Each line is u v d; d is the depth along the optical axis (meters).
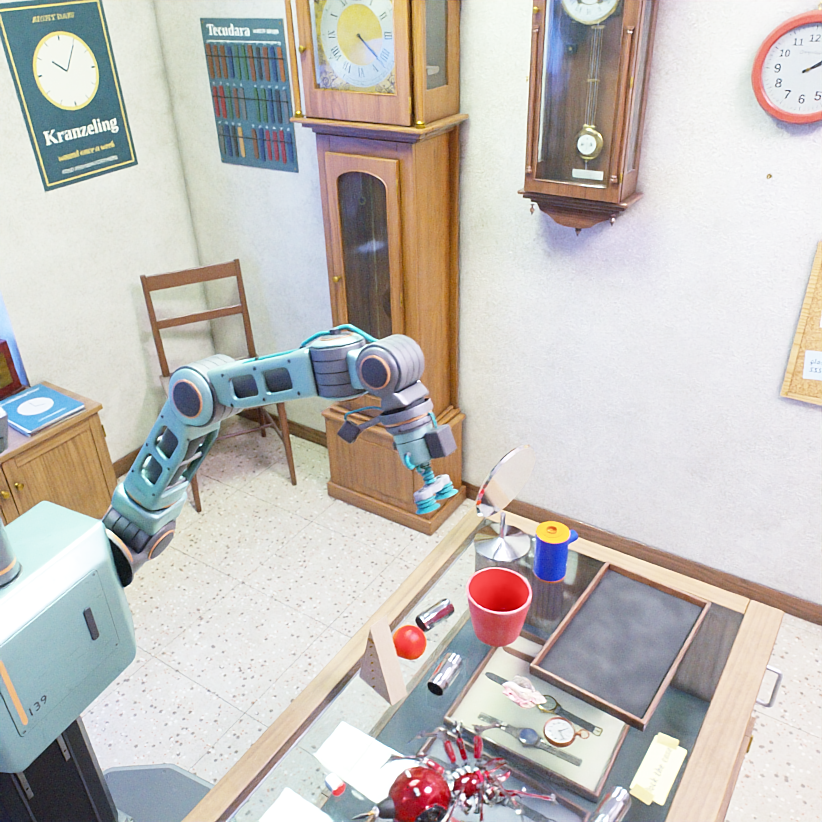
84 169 2.835
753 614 1.330
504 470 1.385
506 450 2.901
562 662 1.250
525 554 1.481
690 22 1.927
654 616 1.327
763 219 2.037
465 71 2.318
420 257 2.459
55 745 1.482
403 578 2.741
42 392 2.799
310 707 1.201
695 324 2.269
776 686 1.349
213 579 2.775
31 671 1.132
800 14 1.767
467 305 2.702
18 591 1.122
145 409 3.382
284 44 2.637
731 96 1.950
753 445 2.337
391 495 2.961
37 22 2.554
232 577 2.781
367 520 3.030
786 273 2.065
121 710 2.303
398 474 2.884
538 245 2.442
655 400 2.455
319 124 2.359
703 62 1.951
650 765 1.093
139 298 3.197
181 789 1.800
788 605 2.509
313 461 3.398
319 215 2.899
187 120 3.065
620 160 2.033
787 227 2.013
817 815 1.946
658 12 1.957
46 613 1.135
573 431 2.689
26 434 2.580
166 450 1.220
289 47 2.308
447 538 1.533
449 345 2.785
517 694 1.187
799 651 2.394
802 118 1.849
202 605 2.665
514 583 1.310
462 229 2.573
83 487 2.810
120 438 3.308
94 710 2.306
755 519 2.445
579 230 2.276
